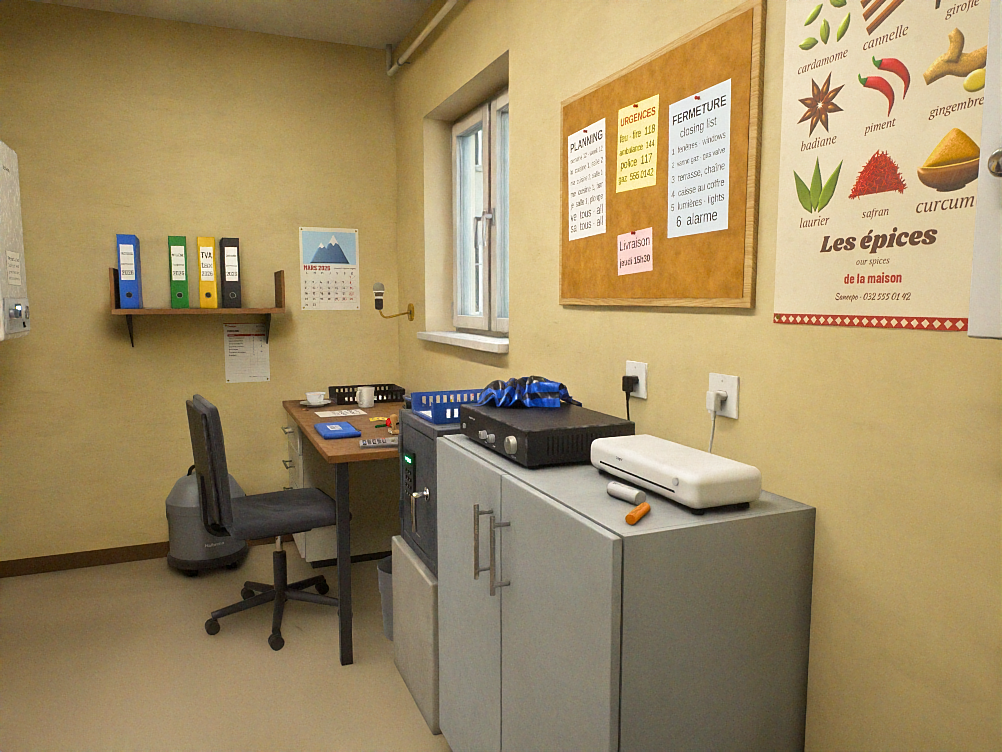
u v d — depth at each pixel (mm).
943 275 1033
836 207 1200
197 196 3424
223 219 3478
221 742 2056
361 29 3422
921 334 1070
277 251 3590
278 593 2807
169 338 3437
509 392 1858
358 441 2612
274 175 3549
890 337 1119
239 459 3618
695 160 1508
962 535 1025
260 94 3487
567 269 2050
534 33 2215
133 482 3439
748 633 1236
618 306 1838
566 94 2044
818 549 1269
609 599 1126
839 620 1233
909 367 1091
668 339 1648
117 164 3281
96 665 2488
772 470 1363
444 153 3363
